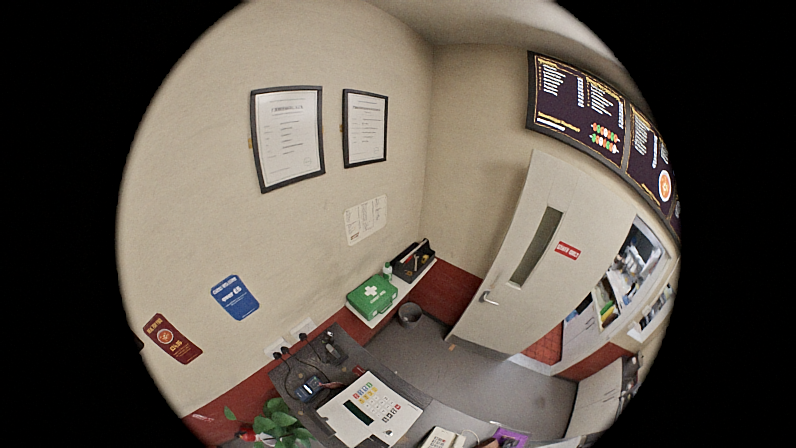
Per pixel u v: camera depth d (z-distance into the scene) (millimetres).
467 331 1369
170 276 133
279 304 571
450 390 1160
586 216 461
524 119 559
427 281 1650
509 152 716
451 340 1586
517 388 999
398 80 573
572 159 469
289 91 285
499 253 866
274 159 369
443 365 1413
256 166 326
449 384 1219
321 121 424
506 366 1278
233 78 122
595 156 321
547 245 679
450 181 1049
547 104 386
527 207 661
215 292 304
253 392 442
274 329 569
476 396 1053
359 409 424
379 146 693
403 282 1152
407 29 377
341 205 685
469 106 715
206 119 130
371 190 796
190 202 184
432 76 718
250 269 425
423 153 1026
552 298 755
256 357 483
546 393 779
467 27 285
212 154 200
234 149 255
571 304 668
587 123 271
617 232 327
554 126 426
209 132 160
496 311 1073
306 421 381
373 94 511
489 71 507
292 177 447
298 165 446
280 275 544
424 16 261
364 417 392
